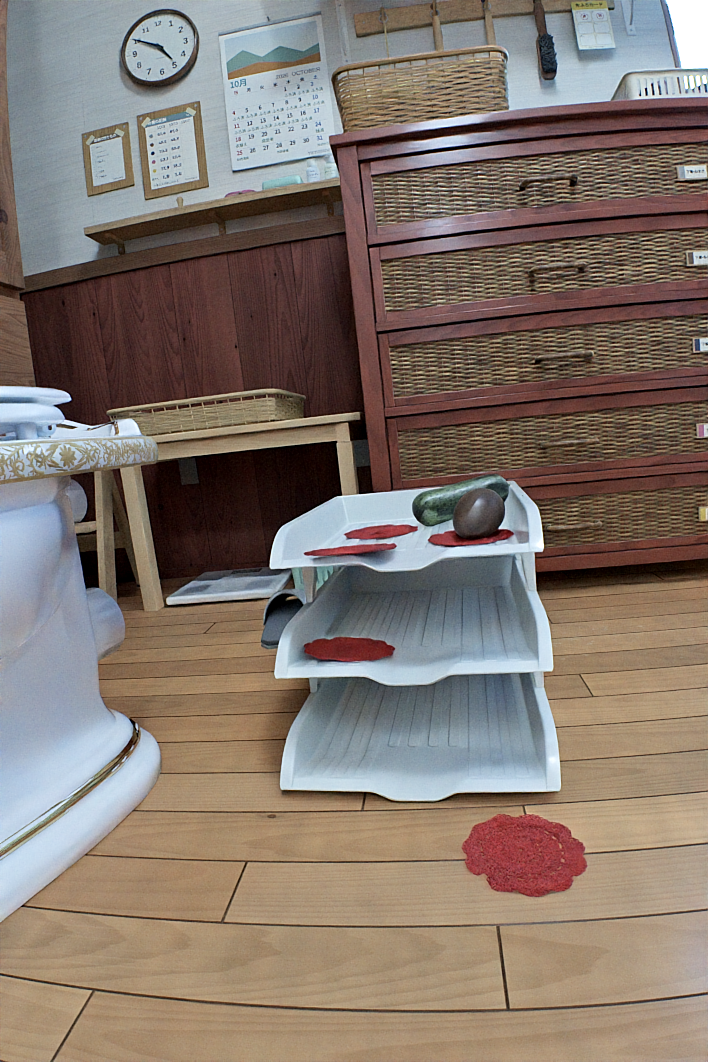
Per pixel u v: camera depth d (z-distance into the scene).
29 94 1.611
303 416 1.683
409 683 0.592
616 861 0.464
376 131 1.088
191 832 0.570
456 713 0.754
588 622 1.038
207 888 0.488
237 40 1.512
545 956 0.382
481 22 1.439
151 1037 0.344
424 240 1.143
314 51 1.496
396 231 1.146
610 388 1.142
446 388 1.193
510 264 1.139
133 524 1.410
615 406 1.155
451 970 0.382
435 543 0.709
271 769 0.675
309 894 0.472
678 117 1.031
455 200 1.129
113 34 1.552
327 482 1.709
